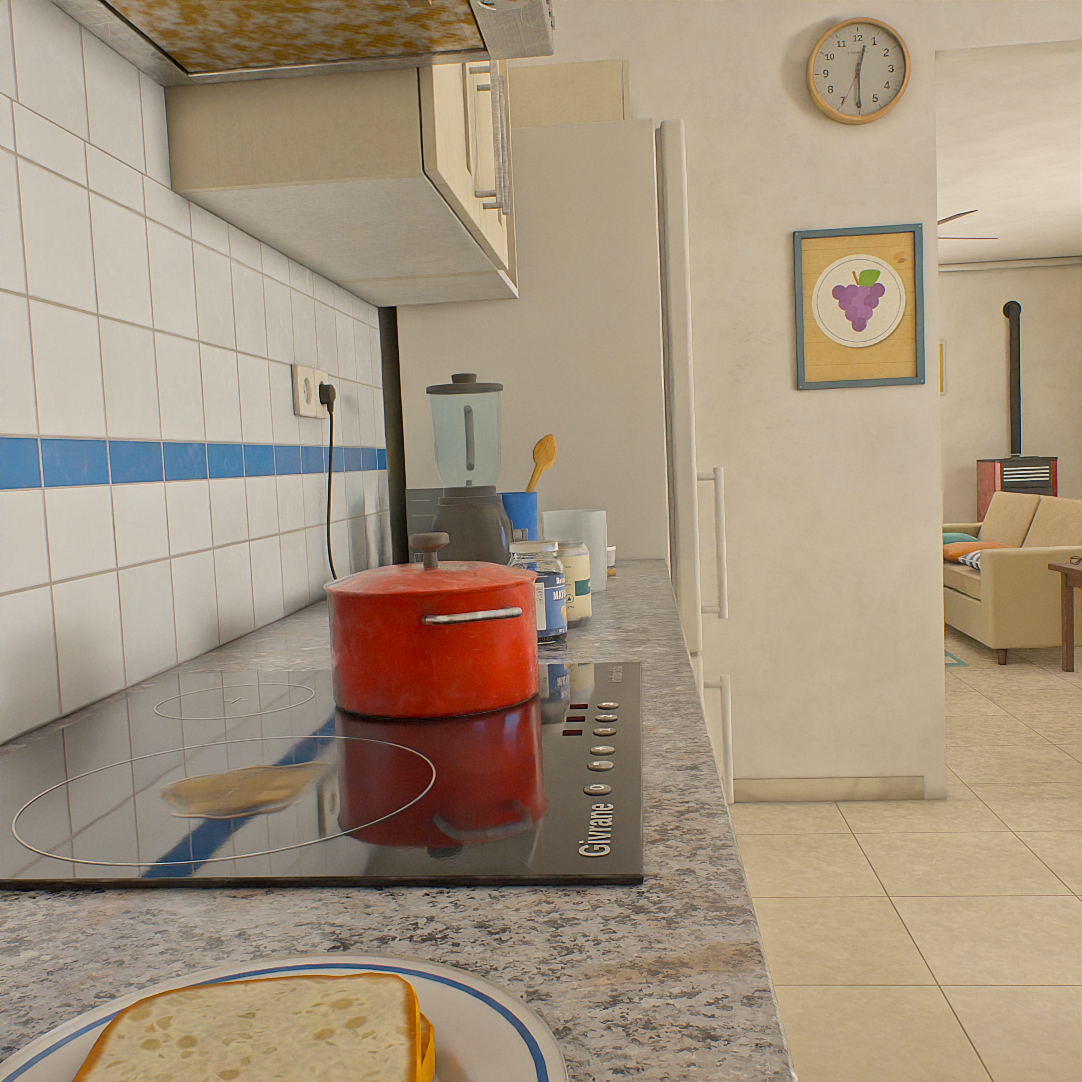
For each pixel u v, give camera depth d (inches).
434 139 50.65
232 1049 14.04
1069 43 125.64
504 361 92.74
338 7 43.36
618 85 113.61
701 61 128.50
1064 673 200.54
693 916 20.59
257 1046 14.09
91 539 43.07
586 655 48.38
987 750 152.97
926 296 128.36
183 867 23.70
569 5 129.36
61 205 41.75
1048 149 215.24
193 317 53.86
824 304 129.39
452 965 19.02
